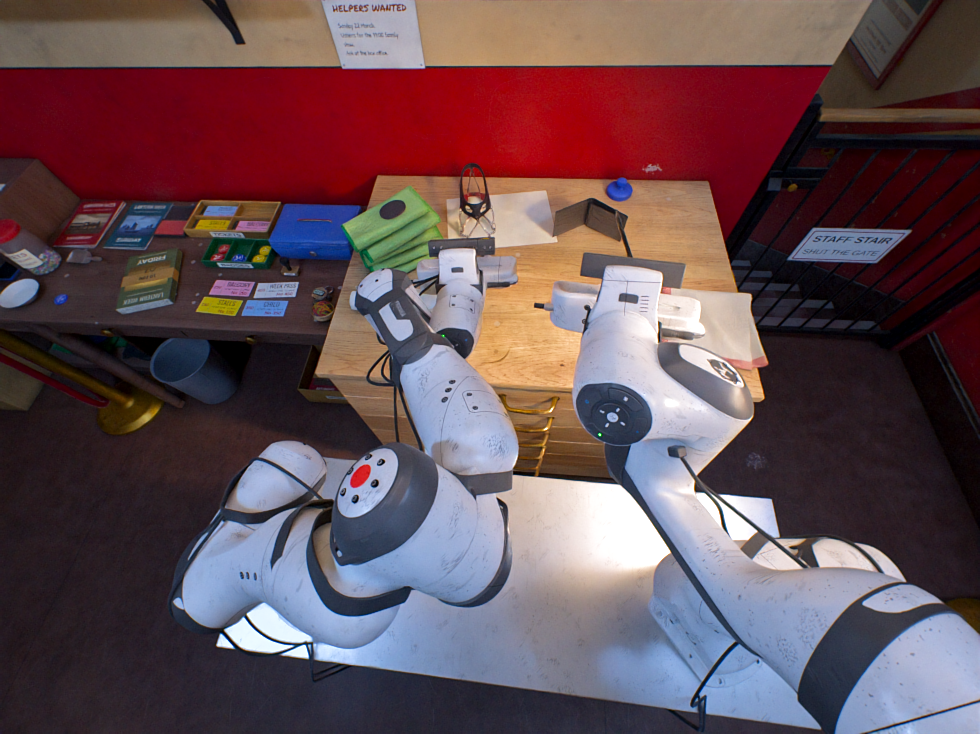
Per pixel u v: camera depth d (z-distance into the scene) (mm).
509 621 817
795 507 1613
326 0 933
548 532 893
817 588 290
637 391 377
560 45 974
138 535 1666
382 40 992
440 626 818
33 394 1981
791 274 2630
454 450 441
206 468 1788
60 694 1424
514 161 1242
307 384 1889
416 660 793
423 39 986
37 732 1377
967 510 1582
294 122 1193
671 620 773
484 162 1253
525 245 1148
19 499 1757
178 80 1117
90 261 1357
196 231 1365
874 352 1920
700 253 1108
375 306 627
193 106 1176
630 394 381
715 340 968
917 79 1854
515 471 1726
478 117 1137
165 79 1117
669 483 453
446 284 741
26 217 1354
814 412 1794
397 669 788
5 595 1581
